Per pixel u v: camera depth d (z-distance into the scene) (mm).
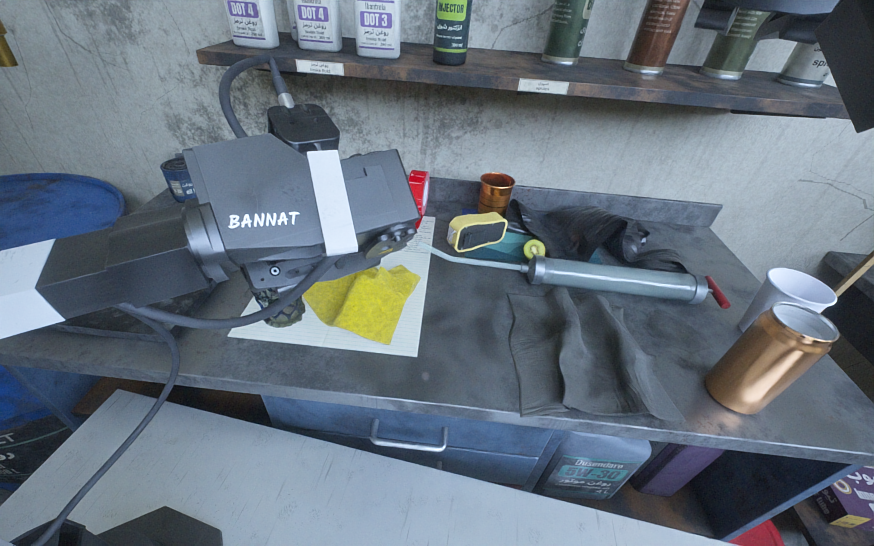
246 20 599
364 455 561
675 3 583
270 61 302
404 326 619
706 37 724
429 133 890
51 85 902
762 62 741
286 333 593
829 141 820
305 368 546
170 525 472
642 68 644
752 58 739
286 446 565
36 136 991
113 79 879
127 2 778
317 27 613
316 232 200
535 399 527
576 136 863
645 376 543
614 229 752
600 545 489
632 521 513
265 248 194
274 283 290
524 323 641
